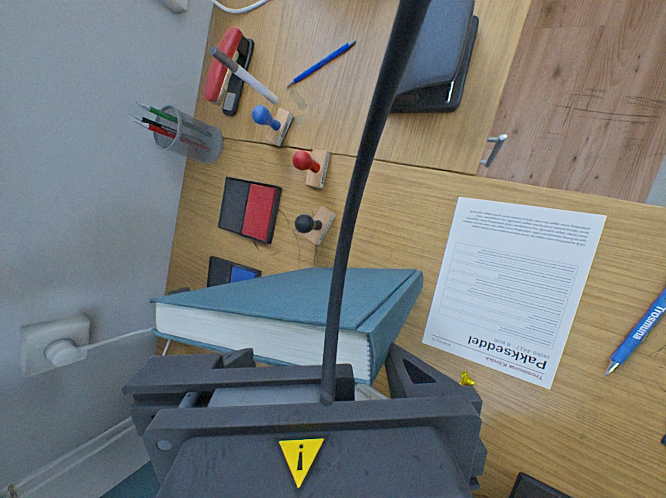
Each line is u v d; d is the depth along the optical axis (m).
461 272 0.325
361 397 0.350
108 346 0.547
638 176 0.748
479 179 0.314
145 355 0.632
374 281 0.249
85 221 0.450
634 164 0.751
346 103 0.393
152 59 0.465
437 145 0.335
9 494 0.365
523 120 0.874
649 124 0.734
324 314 0.138
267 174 0.468
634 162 0.751
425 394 0.110
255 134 0.479
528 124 0.868
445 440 0.072
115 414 0.606
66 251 0.438
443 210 0.334
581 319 0.273
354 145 0.389
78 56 0.381
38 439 0.479
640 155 0.744
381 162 0.371
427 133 0.341
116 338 0.498
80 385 0.519
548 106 0.842
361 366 0.120
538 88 0.853
